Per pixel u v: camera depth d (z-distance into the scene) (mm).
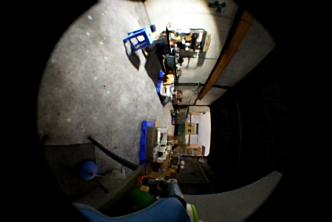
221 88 4137
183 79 4088
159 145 1671
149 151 1346
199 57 2236
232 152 3518
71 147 150
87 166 197
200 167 4810
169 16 780
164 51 2024
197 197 335
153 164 1735
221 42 1226
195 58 2354
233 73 2408
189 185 2784
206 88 4287
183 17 771
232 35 749
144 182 175
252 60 1109
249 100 2387
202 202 264
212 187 2230
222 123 5797
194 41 1416
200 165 5160
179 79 4142
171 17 810
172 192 64
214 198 267
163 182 109
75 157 156
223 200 205
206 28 949
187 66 2943
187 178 3546
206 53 1942
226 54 1500
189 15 675
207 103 7709
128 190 121
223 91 4441
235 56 1473
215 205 190
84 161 212
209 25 814
